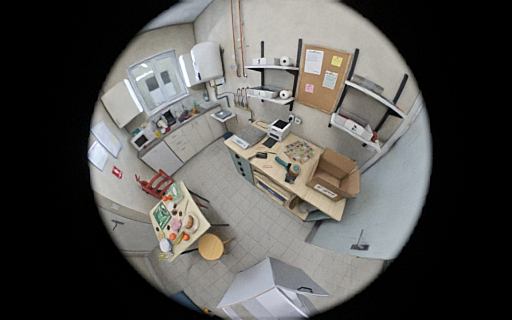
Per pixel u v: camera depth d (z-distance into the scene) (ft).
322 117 2.754
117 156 1.577
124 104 1.838
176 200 2.330
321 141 3.312
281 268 1.937
